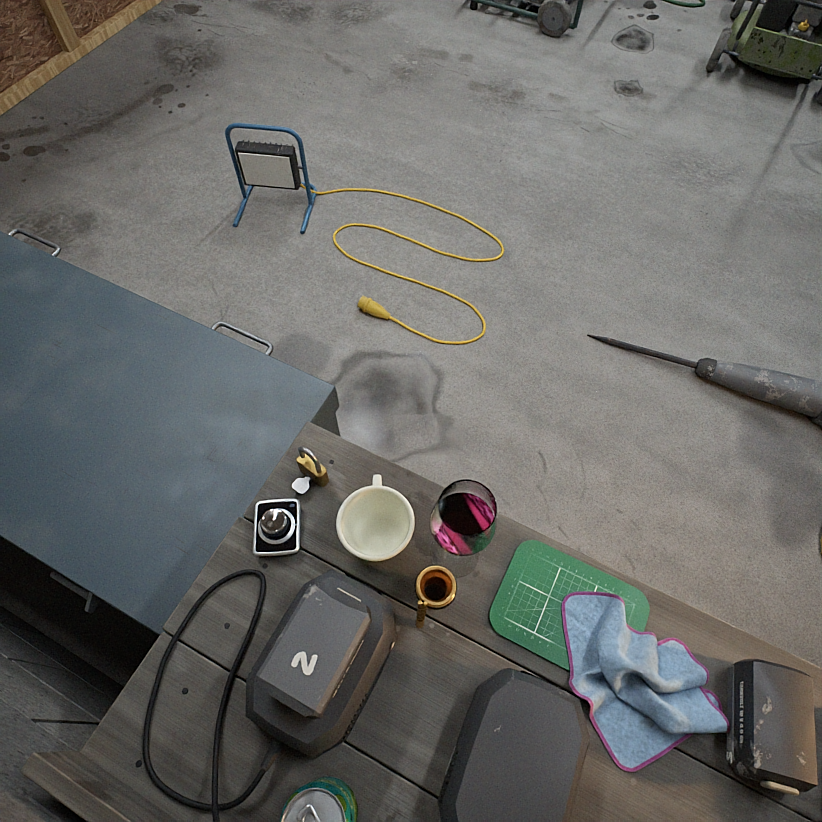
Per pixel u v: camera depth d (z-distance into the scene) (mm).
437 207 2273
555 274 2122
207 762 650
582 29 2933
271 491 808
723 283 2114
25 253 1313
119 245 2165
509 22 2955
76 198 2286
